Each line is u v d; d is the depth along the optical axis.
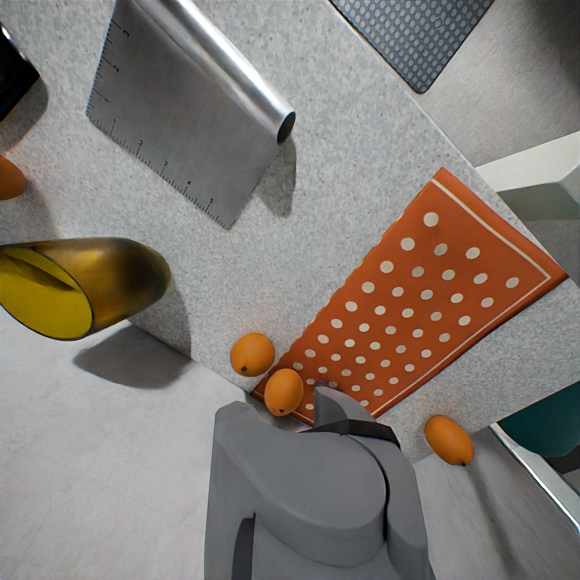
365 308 0.199
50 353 0.169
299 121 0.146
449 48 0.720
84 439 0.146
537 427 0.569
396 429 0.270
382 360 0.223
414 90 0.774
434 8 0.685
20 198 0.184
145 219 0.183
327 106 0.142
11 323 0.168
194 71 0.138
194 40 0.115
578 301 0.183
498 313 0.189
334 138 0.149
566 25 0.684
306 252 0.184
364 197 0.163
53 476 0.126
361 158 0.152
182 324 0.227
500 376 0.223
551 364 0.211
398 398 0.242
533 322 0.194
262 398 0.261
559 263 0.987
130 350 0.211
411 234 0.168
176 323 0.227
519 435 0.581
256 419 0.106
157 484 0.152
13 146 0.167
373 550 0.056
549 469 1.353
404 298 0.192
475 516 0.383
